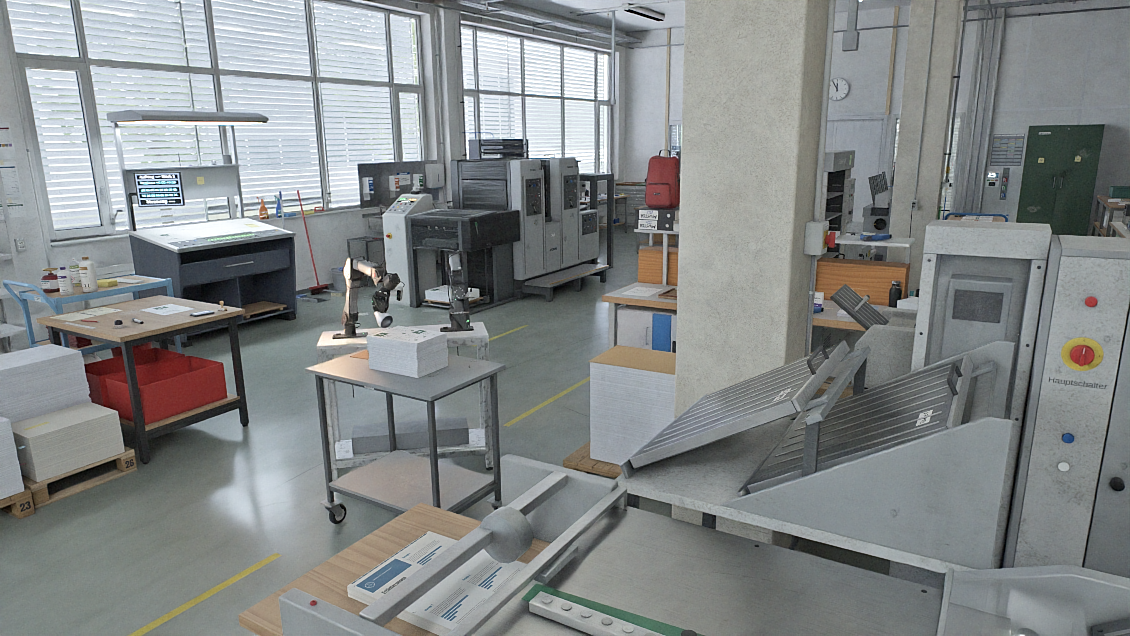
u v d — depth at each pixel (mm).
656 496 1955
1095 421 1911
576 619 1415
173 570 3275
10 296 5795
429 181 10897
